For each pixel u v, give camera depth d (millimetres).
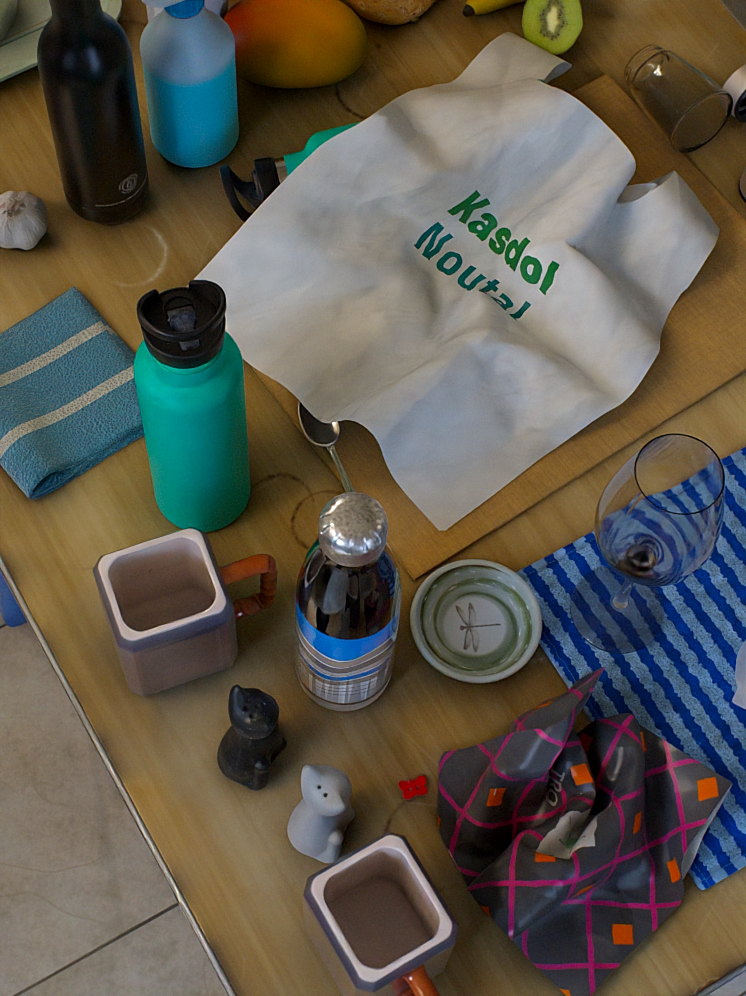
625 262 1383
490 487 1301
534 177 1375
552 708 1156
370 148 1329
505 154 1350
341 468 1301
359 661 1121
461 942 1155
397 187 1356
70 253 1391
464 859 1179
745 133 1467
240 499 1266
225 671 1236
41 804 1949
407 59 1491
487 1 1494
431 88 1385
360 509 1002
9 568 1266
